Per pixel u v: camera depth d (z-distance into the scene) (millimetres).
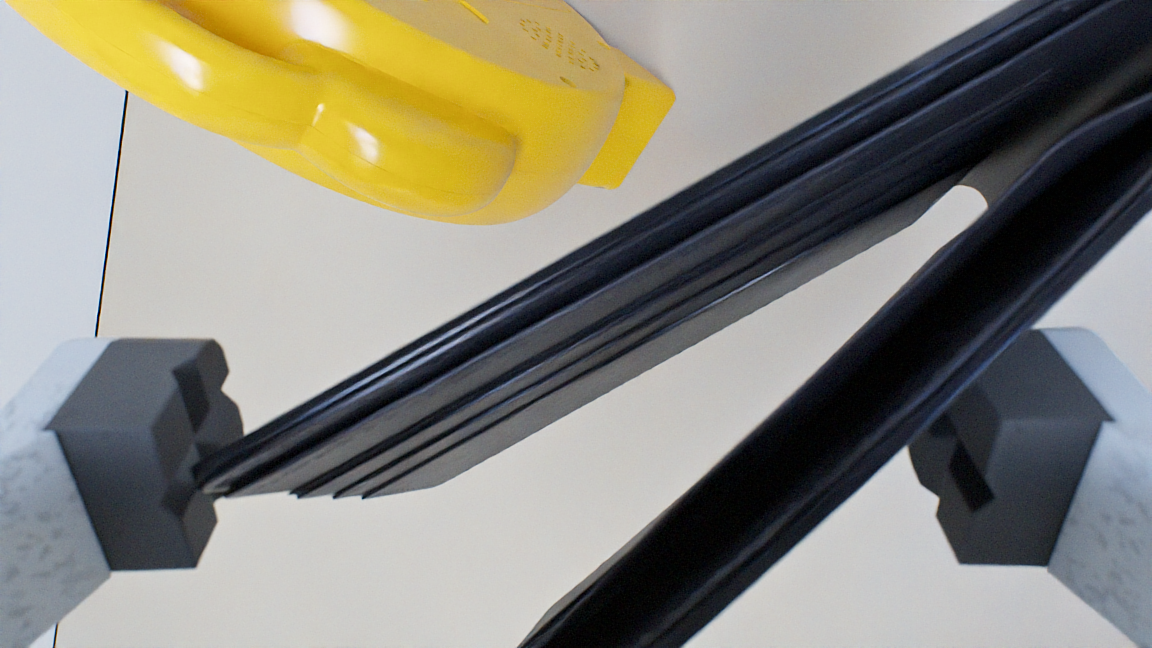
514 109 245
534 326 86
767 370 356
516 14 294
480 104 238
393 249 429
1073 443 79
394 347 441
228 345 495
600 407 395
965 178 154
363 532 477
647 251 86
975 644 341
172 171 487
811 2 321
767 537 76
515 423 131
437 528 452
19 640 81
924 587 345
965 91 84
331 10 219
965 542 86
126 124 496
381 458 106
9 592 79
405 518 461
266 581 520
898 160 101
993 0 296
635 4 351
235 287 483
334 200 440
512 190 265
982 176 151
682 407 376
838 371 87
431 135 217
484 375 95
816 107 328
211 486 85
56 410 82
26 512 79
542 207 292
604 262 81
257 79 199
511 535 432
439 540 453
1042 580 325
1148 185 77
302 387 476
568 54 289
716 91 343
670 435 382
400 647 481
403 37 224
